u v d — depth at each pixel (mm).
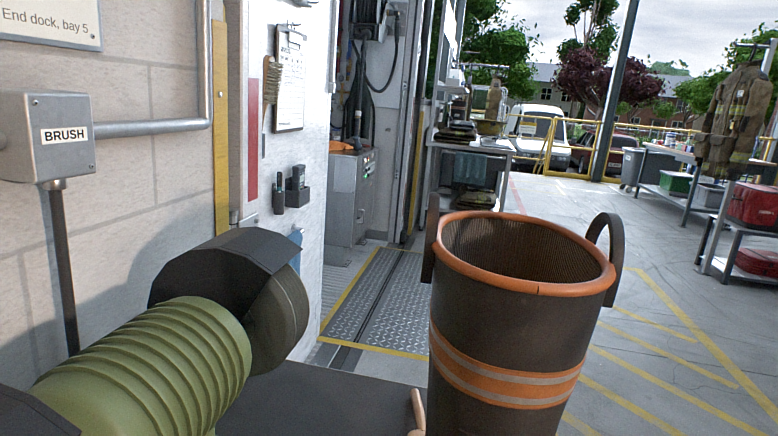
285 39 1306
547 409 304
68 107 426
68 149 432
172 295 545
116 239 576
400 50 3314
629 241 4380
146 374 364
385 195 3630
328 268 3051
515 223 422
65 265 464
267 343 557
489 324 278
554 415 312
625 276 3407
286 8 1324
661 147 5944
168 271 537
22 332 464
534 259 414
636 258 3869
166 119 610
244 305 527
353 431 644
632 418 1803
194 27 671
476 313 281
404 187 3575
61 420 264
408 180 3816
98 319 564
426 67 3645
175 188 679
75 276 521
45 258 479
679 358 2292
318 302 2052
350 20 3056
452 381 315
